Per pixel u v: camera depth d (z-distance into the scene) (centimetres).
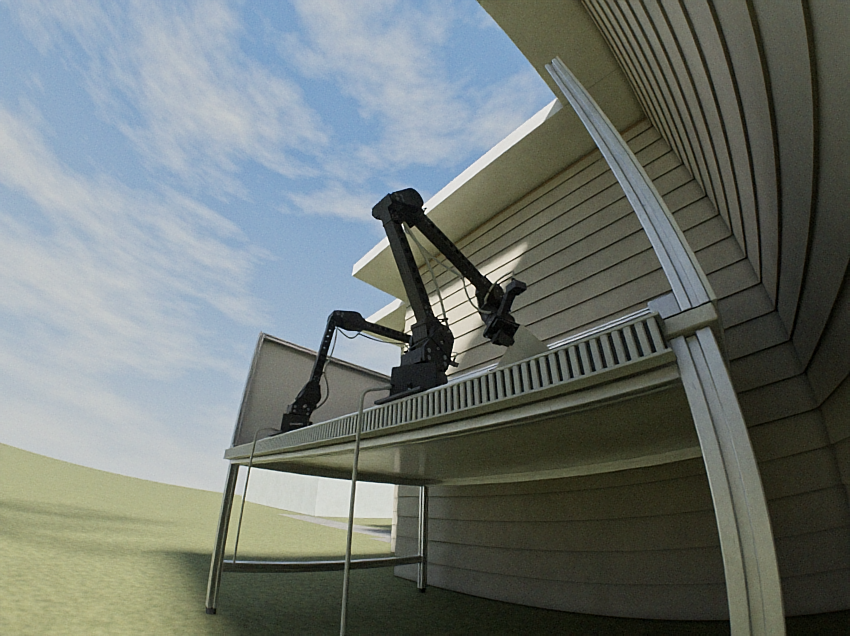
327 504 878.7
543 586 142.6
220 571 116.8
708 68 63.0
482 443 81.4
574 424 63.0
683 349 28.7
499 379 40.7
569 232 213.7
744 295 120.8
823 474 76.8
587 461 124.7
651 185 35.8
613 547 126.9
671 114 125.6
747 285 120.1
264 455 109.9
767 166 61.0
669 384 29.7
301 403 110.5
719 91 64.9
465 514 195.9
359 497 952.1
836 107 27.6
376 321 453.1
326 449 75.5
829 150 34.5
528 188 255.9
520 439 76.6
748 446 21.5
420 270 344.7
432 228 89.9
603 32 141.0
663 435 79.5
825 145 35.0
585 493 148.1
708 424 24.7
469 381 44.5
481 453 97.3
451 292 290.0
